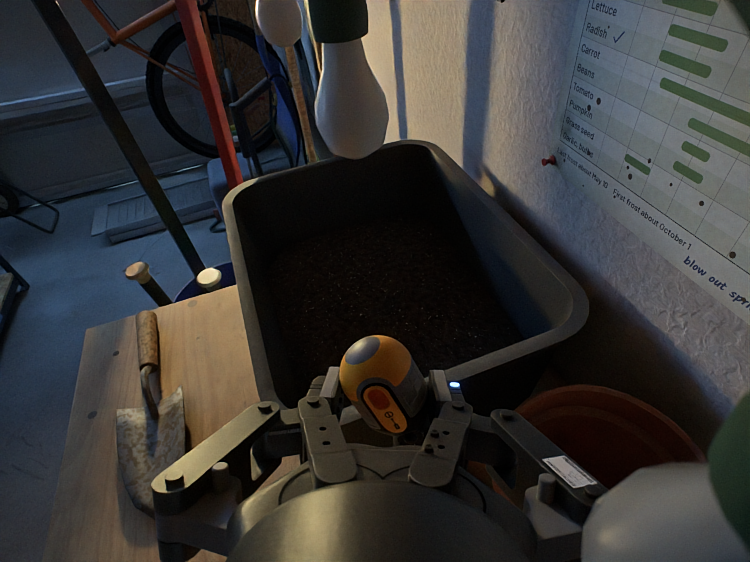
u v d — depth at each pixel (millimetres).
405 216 652
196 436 510
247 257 482
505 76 458
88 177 2714
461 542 78
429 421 212
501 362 342
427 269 570
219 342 607
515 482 162
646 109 307
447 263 574
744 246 271
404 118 791
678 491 53
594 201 386
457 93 570
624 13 302
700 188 287
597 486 128
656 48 287
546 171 441
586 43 340
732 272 284
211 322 635
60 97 2371
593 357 460
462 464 155
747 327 287
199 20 747
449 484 120
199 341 611
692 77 270
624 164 341
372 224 645
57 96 2364
